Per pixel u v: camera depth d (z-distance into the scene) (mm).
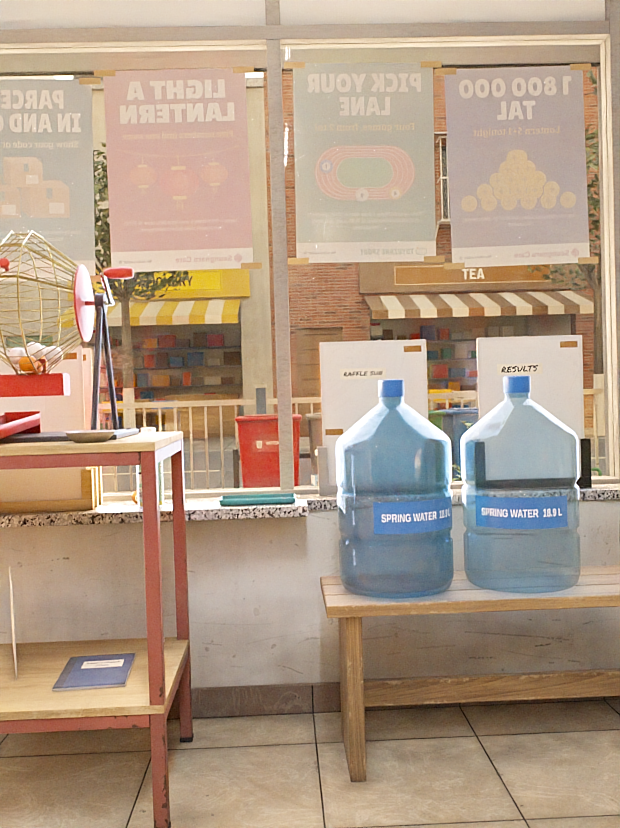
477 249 2346
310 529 2207
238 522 2199
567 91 2345
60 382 1825
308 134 2322
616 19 2315
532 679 1942
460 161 2339
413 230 2338
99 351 1796
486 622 2229
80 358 2114
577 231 2355
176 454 2029
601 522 2234
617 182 2326
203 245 2319
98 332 1808
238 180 2318
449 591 1878
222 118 2313
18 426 1743
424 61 2329
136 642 2027
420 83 2330
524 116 2342
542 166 2347
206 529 2197
